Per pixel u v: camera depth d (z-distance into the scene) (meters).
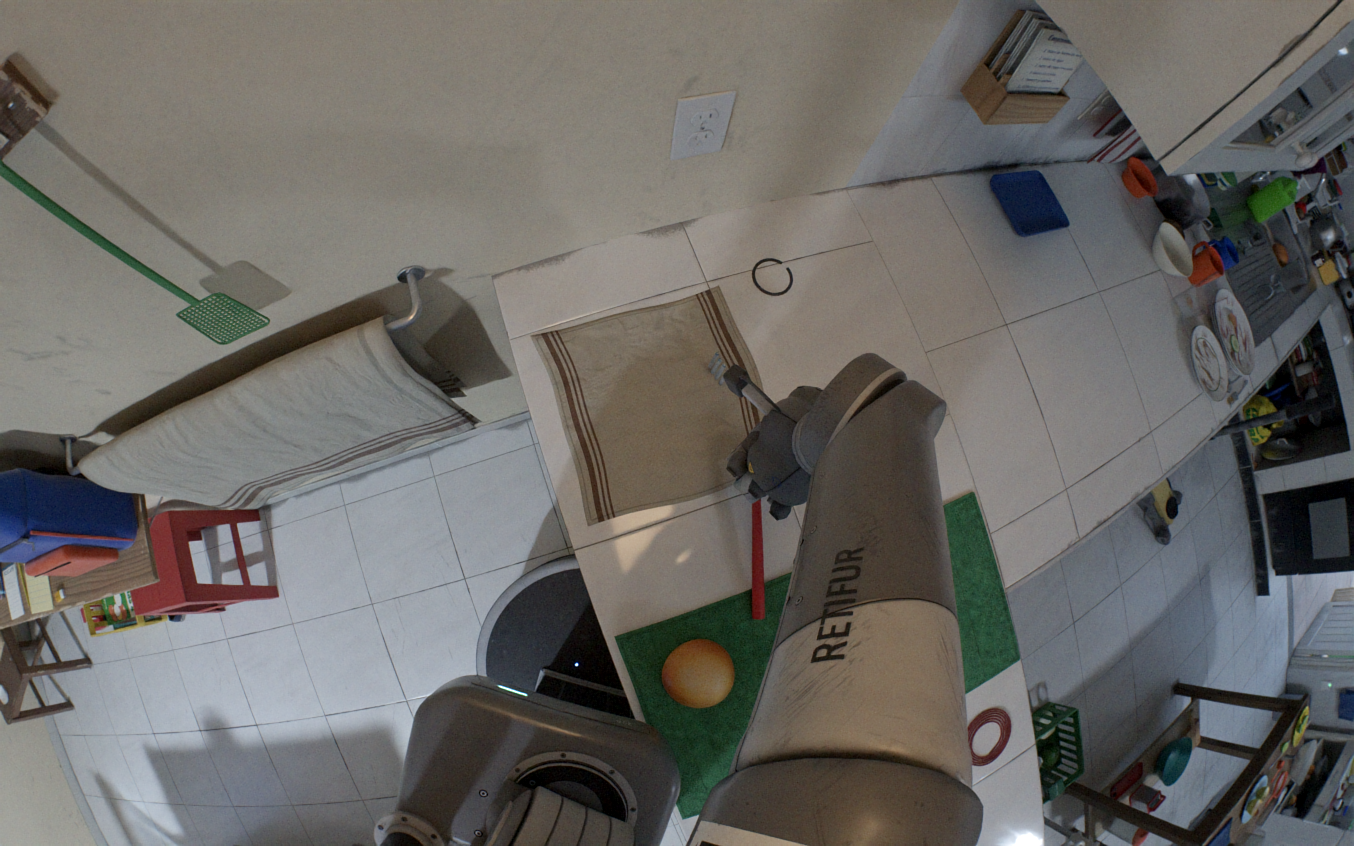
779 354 0.792
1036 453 0.784
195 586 1.132
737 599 0.715
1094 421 0.804
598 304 0.793
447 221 0.624
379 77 0.375
